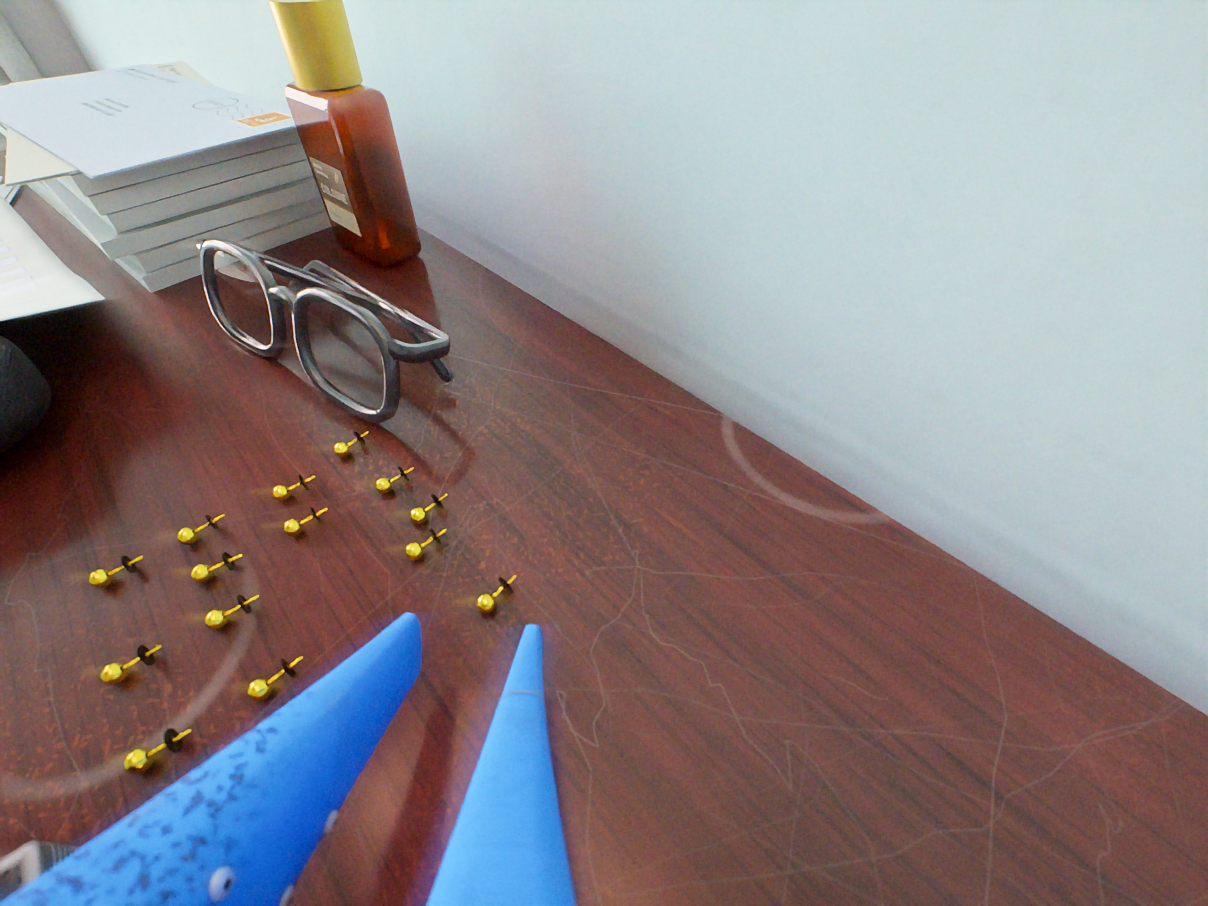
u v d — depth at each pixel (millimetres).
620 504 155
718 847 98
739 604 133
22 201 322
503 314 228
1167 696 117
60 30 1365
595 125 190
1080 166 102
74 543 145
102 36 968
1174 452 113
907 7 109
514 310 231
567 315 266
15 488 159
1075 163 102
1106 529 131
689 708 115
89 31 1069
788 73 133
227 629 128
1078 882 94
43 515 152
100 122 252
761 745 110
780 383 186
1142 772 106
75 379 196
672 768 107
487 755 68
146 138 232
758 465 166
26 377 163
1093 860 96
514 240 267
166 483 160
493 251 288
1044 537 143
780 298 169
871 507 155
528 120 215
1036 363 125
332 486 160
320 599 133
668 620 130
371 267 259
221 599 133
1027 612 131
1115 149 97
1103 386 117
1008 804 103
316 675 120
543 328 221
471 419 181
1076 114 99
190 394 190
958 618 130
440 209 310
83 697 116
